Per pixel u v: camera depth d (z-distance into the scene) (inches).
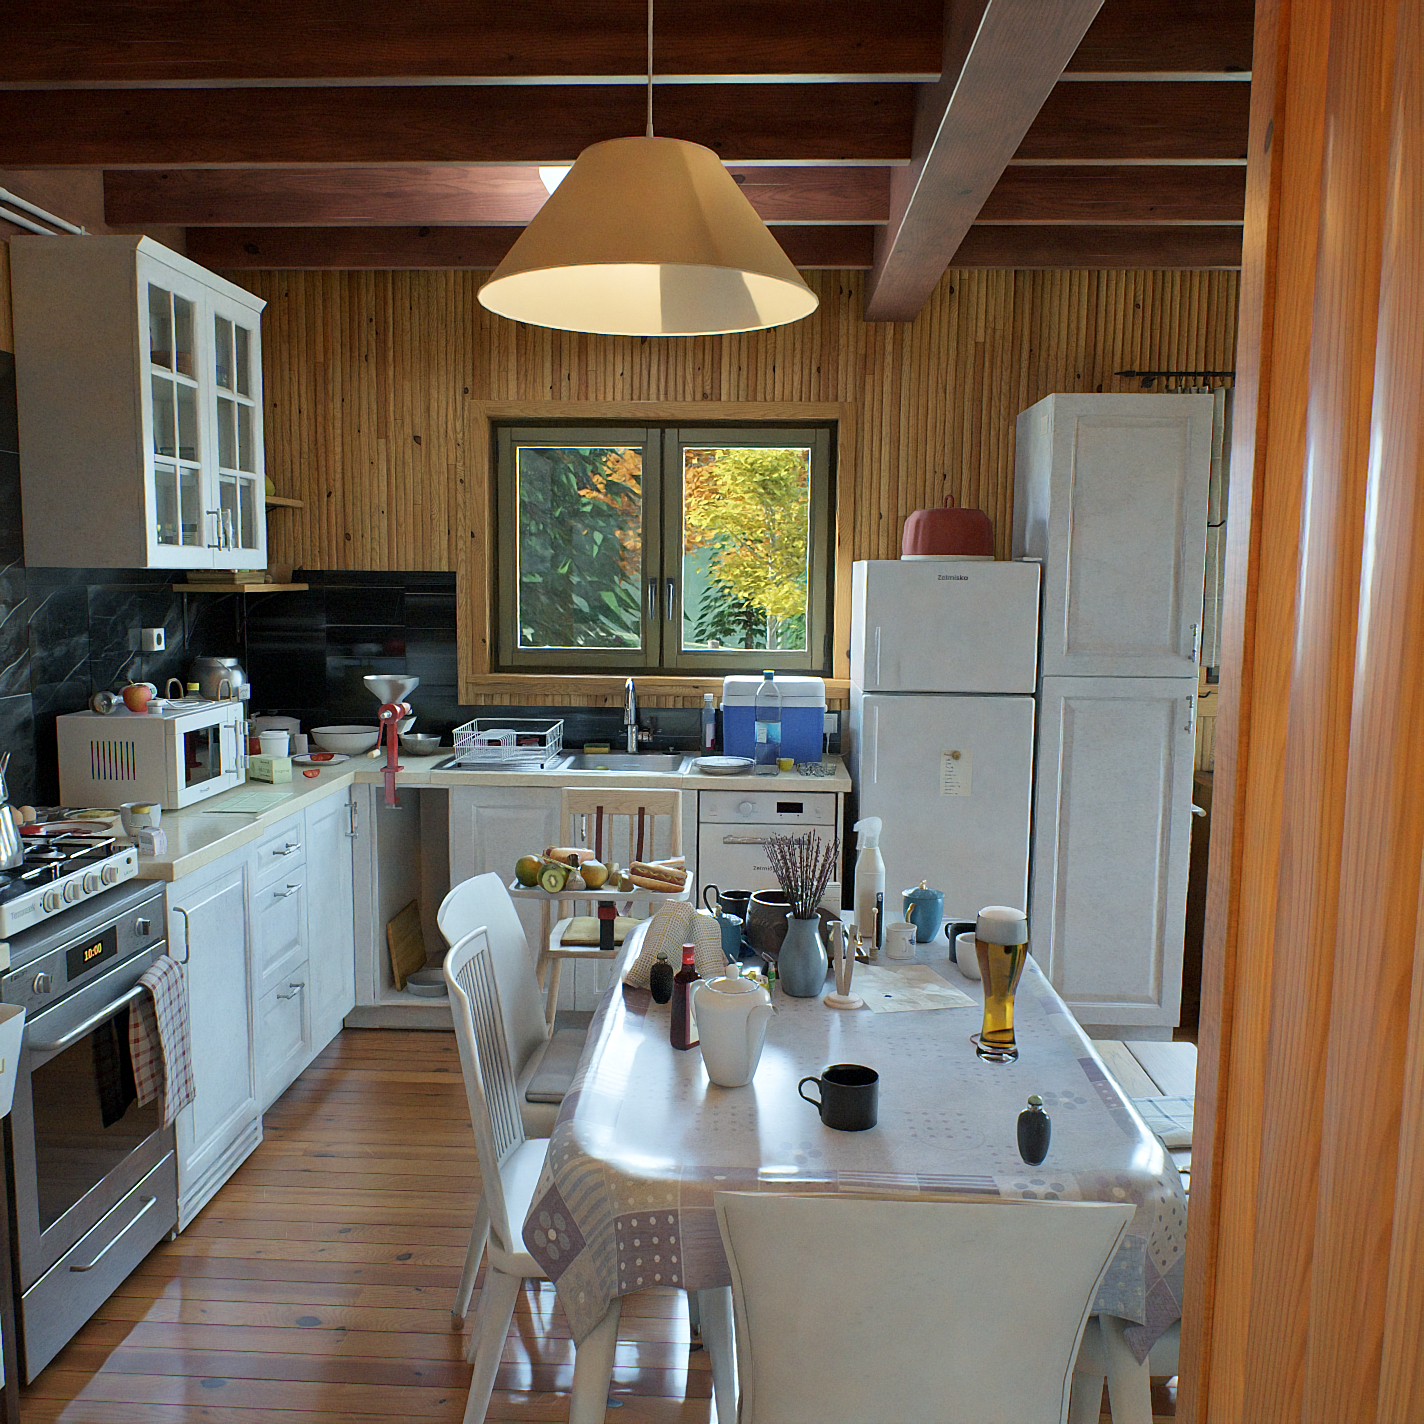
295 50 100.97
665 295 80.57
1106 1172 66.50
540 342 179.28
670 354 178.62
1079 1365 71.96
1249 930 22.11
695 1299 101.63
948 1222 55.43
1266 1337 21.05
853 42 98.94
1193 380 172.14
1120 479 155.47
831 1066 74.88
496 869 164.73
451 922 101.52
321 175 142.61
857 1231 56.17
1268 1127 21.15
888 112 119.21
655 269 79.46
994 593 156.81
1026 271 175.11
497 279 67.09
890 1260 56.94
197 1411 92.37
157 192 143.67
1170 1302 66.42
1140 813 160.00
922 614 157.51
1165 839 160.47
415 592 183.82
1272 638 21.33
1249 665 22.08
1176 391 171.60
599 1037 85.51
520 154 121.21
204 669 163.69
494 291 73.67
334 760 166.41
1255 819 21.92
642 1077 79.85
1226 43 97.67
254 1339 101.18
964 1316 58.42
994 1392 60.29
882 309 168.35
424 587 183.67
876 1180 65.65
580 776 162.05
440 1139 137.43
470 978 91.30
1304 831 19.94
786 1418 61.68
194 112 122.18
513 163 122.02
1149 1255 65.51
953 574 156.78
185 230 164.40
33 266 126.52
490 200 142.06
